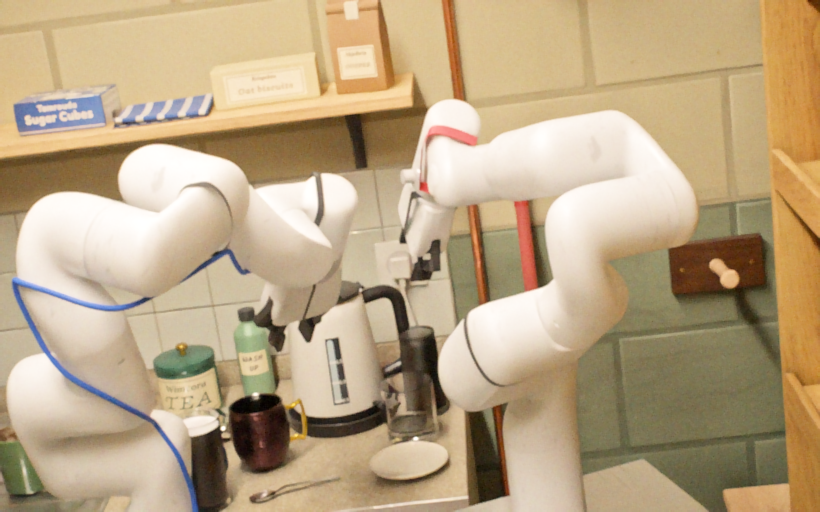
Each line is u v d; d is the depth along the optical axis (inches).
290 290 74.53
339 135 96.08
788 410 75.93
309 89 89.88
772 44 70.31
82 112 89.68
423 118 95.63
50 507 85.74
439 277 98.30
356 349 89.46
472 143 72.53
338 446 88.35
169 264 56.15
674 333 99.72
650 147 61.93
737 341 99.74
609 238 58.63
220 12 93.81
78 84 95.40
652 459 102.51
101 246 55.91
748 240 96.70
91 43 94.59
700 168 96.23
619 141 62.52
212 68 94.89
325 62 94.66
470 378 65.63
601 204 58.65
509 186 65.24
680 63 94.14
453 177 71.05
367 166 96.66
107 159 96.86
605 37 93.75
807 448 76.54
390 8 93.53
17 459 86.91
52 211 57.30
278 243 65.64
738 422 101.51
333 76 94.91
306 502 81.49
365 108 87.32
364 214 97.14
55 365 58.50
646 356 100.20
